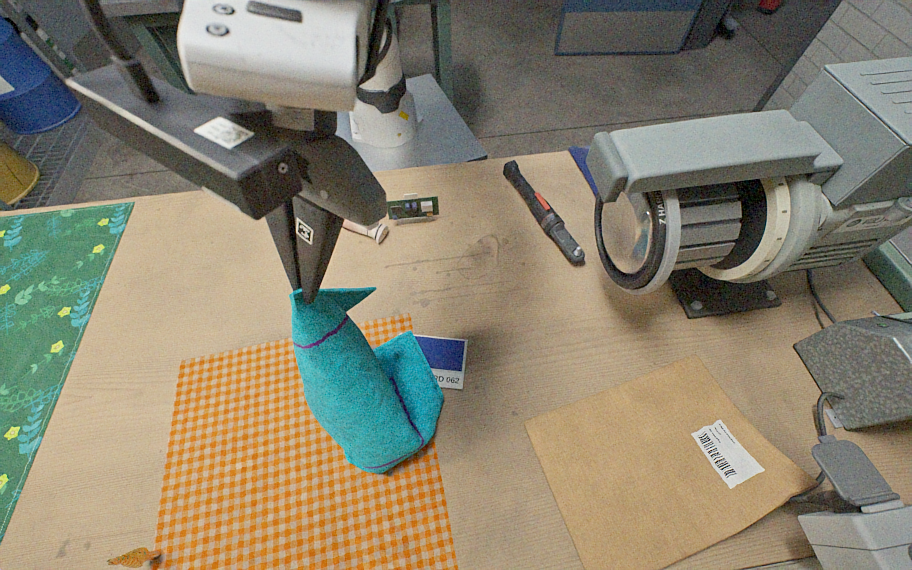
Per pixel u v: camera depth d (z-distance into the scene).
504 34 2.785
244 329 0.622
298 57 0.149
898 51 1.456
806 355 0.573
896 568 0.329
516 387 0.569
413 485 0.504
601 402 0.551
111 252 0.703
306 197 0.248
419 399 0.551
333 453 0.525
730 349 0.596
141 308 0.644
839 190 0.408
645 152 0.386
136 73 0.171
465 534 0.477
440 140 0.953
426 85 1.071
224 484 0.507
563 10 2.386
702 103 2.352
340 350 0.384
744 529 0.476
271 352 0.601
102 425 0.548
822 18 1.693
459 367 0.581
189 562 0.464
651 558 0.458
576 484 0.500
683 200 0.438
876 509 0.353
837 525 0.365
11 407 0.561
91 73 0.192
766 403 0.554
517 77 2.511
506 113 2.322
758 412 0.548
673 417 0.541
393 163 0.913
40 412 0.557
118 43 0.164
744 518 0.461
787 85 1.901
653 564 0.455
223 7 0.149
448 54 1.554
